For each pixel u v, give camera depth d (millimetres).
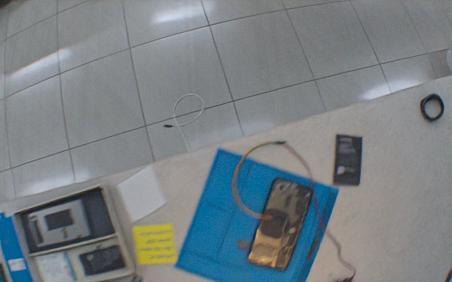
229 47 1427
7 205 530
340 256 522
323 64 1419
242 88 1392
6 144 1333
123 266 508
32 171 1311
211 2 1473
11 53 1428
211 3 1472
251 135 563
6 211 527
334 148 559
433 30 1483
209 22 1451
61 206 527
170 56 1417
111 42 1432
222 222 532
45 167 1317
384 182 548
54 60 1416
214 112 1371
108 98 1379
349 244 526
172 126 1351
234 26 1448
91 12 1466
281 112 1374
